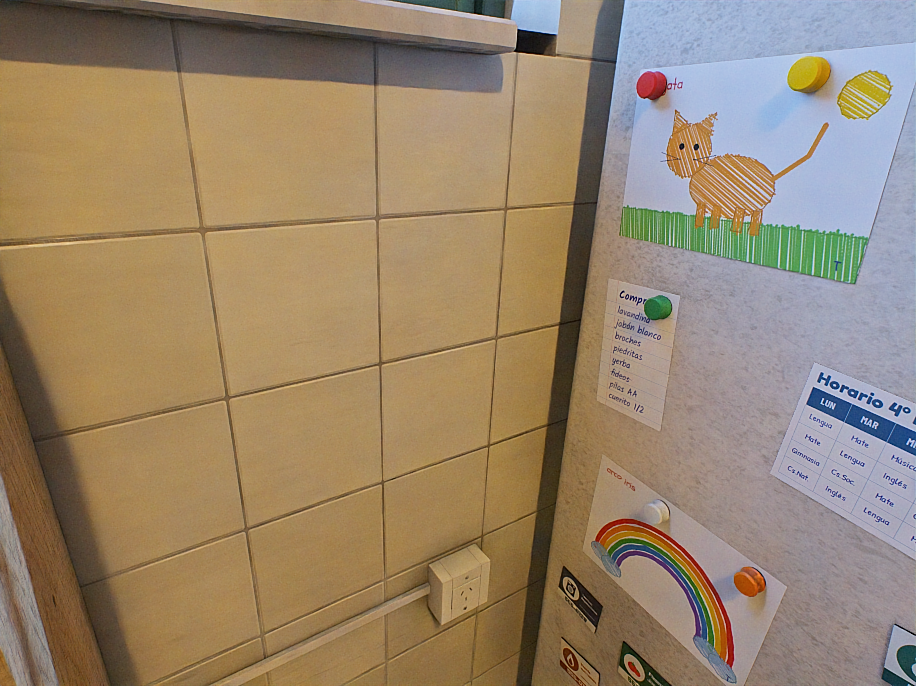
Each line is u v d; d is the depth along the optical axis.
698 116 0.444
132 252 0.406
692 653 0.554
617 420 0.583
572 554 0.693
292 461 0.547
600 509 0.632
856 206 0.363
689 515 0.526
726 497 0.488
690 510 0.524
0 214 0.357
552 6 0.540
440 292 0.574
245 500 0.534
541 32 0.531
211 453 0.497
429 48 0.475
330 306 0.510
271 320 0.483
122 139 0.379
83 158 0.371
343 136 0.461
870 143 0.350
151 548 0.498
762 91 0.399
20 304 0.380
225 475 0.512
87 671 0.428
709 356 0.476
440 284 0.570
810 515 0.427
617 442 0.589
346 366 0.543
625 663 0.642
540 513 0.819
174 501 0.494
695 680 0.558
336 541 0.617
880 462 0.378
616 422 0.585
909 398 0.358
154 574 0.508
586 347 0.603
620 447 0.587
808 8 0.365
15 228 0.364
